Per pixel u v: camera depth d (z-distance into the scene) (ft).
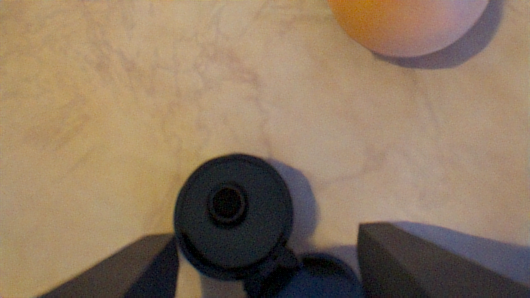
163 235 0.400
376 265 0.353
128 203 0.493
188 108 0.532
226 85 0.543
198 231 0.429
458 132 0.525
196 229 0.429
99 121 0.526
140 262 0.318
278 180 0.449
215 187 0.442
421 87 0.545
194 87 0.542
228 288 0.463
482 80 0.549
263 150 0.515
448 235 0.484
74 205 0.491
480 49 0.564
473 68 0.555
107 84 0.542
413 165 0.511
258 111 0.532
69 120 0.526
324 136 0.522
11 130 0.521
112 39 0.564
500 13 0.583
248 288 0.415
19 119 0.525
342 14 0.476
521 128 0.528
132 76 0.546
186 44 0.562
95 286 0.272
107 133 0.521
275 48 0.562
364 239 0.394
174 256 0.402
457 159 0.514
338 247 0.479
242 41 0.565
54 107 0.531
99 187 0.498
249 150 0.515
